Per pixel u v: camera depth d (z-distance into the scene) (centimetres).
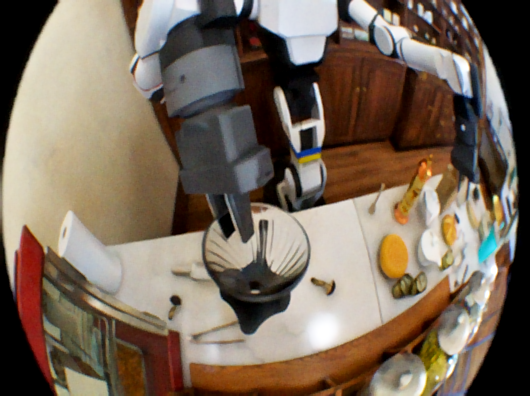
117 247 59.8
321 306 43.1
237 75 17.3
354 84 128.9
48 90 20.1
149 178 120.4
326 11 39.3
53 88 23.6
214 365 38.4
